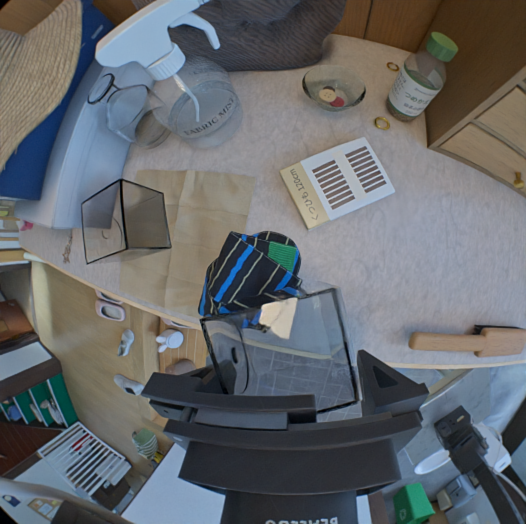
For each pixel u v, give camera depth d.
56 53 0.064
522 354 0.173
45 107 0.087
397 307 0.212
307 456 0.053
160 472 0.680
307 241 0.224
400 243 0.208
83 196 0.198
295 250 0.221
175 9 0.065
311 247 0.223
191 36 0.138
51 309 1.172
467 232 0.192
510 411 0.853
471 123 0.117
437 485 0.994
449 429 0.288
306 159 0.210
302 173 0.211
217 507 0.552
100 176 0.217
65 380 1.242
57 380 1.158
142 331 0.990
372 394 0.089
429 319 0.206
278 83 0.216
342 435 0.055
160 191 0.245
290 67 0.206
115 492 1.013
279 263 0.224
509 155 0.118
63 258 0.291
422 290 0.207
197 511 0.495
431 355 0.207
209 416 0.072
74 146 0.158
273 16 0.121
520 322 0.176
